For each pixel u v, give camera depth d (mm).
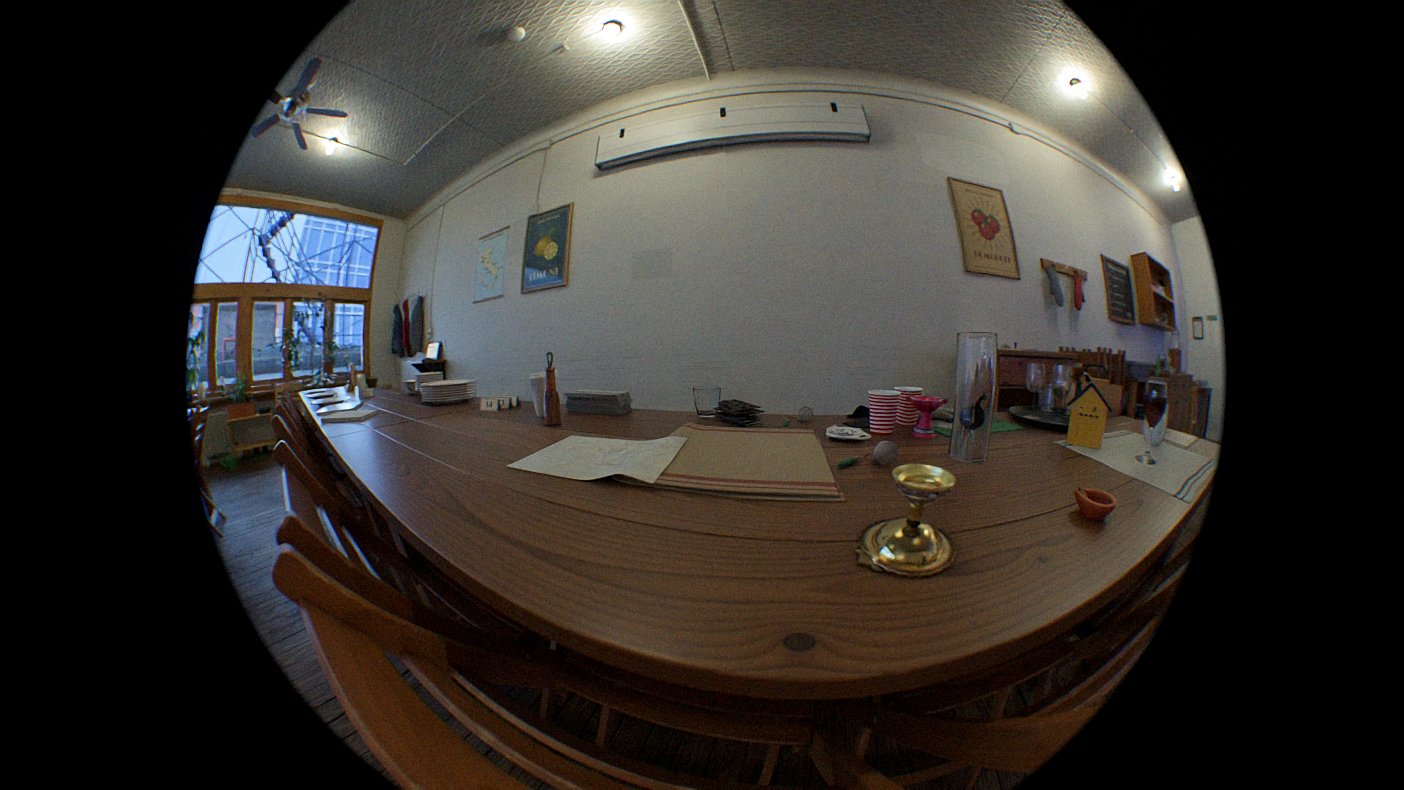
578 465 472
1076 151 856
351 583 113
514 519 284
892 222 1614
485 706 334
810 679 112
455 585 422
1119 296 951
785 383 1873
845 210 1685
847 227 1694
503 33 837
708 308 1952
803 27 1082
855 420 776
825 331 1790
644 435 677
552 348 2274
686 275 1969
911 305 1639
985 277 1469
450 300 2625
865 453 510
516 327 2363
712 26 1154
